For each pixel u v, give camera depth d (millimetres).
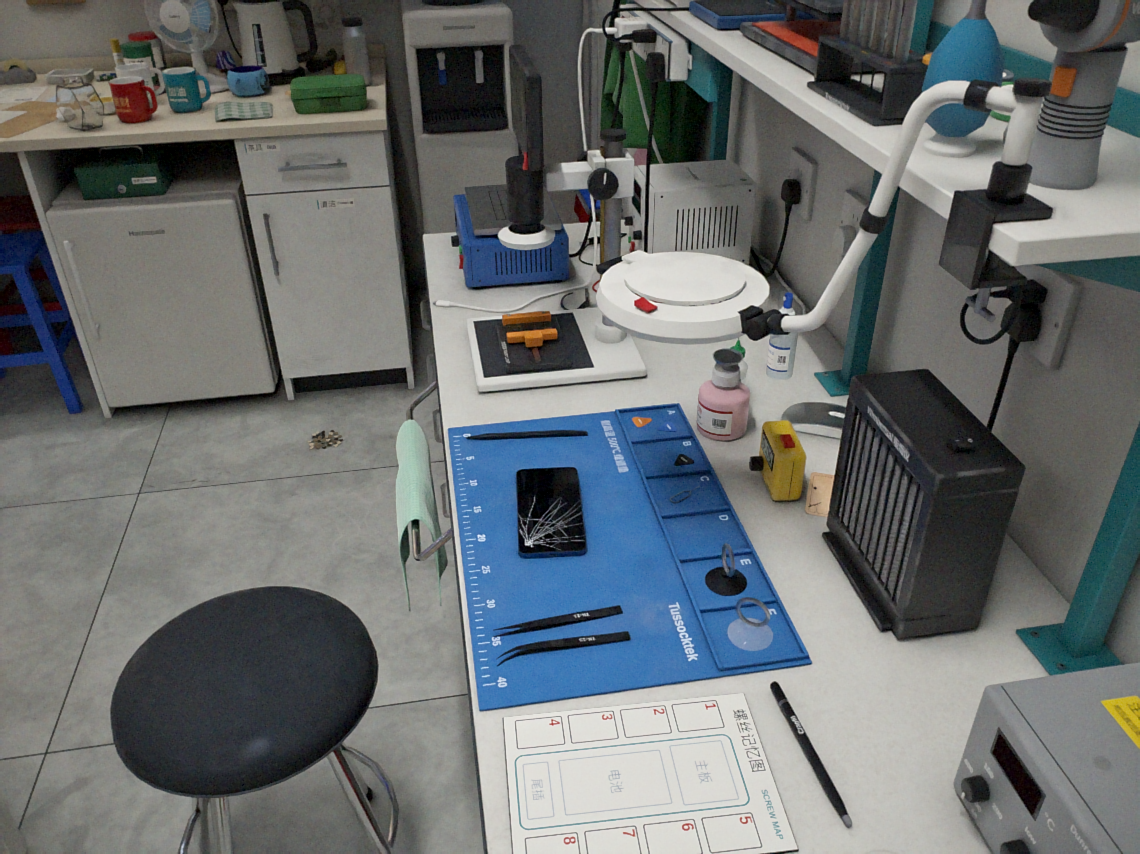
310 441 2561
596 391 1250
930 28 1030
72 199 2401
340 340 2656
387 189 2449
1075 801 588
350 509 2311
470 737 1731
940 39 1013
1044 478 927
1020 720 641
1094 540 864
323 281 2554
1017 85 574
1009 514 796
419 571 2116
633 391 1249
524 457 1116
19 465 2488
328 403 2734
